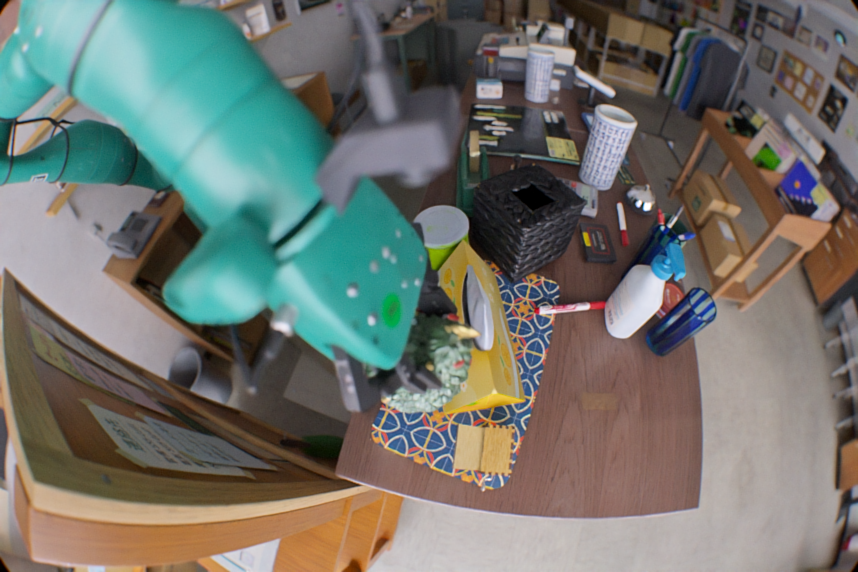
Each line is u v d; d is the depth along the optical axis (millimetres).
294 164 107
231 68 78
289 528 255
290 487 292
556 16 5973
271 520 223
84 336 455
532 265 499
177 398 627
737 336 1228
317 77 1455
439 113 83
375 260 165
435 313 277
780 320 1203
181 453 243
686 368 400
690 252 1593
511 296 508
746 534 586
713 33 2307
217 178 93
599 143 559
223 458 326
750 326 1240
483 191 457
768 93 1648
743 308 1279
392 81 79
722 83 1136
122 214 813
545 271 534
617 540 829
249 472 331
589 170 628
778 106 1540
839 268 833
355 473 373
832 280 925
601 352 440
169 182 405
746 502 700
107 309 788
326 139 123
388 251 174
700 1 2210
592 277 519
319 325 145
